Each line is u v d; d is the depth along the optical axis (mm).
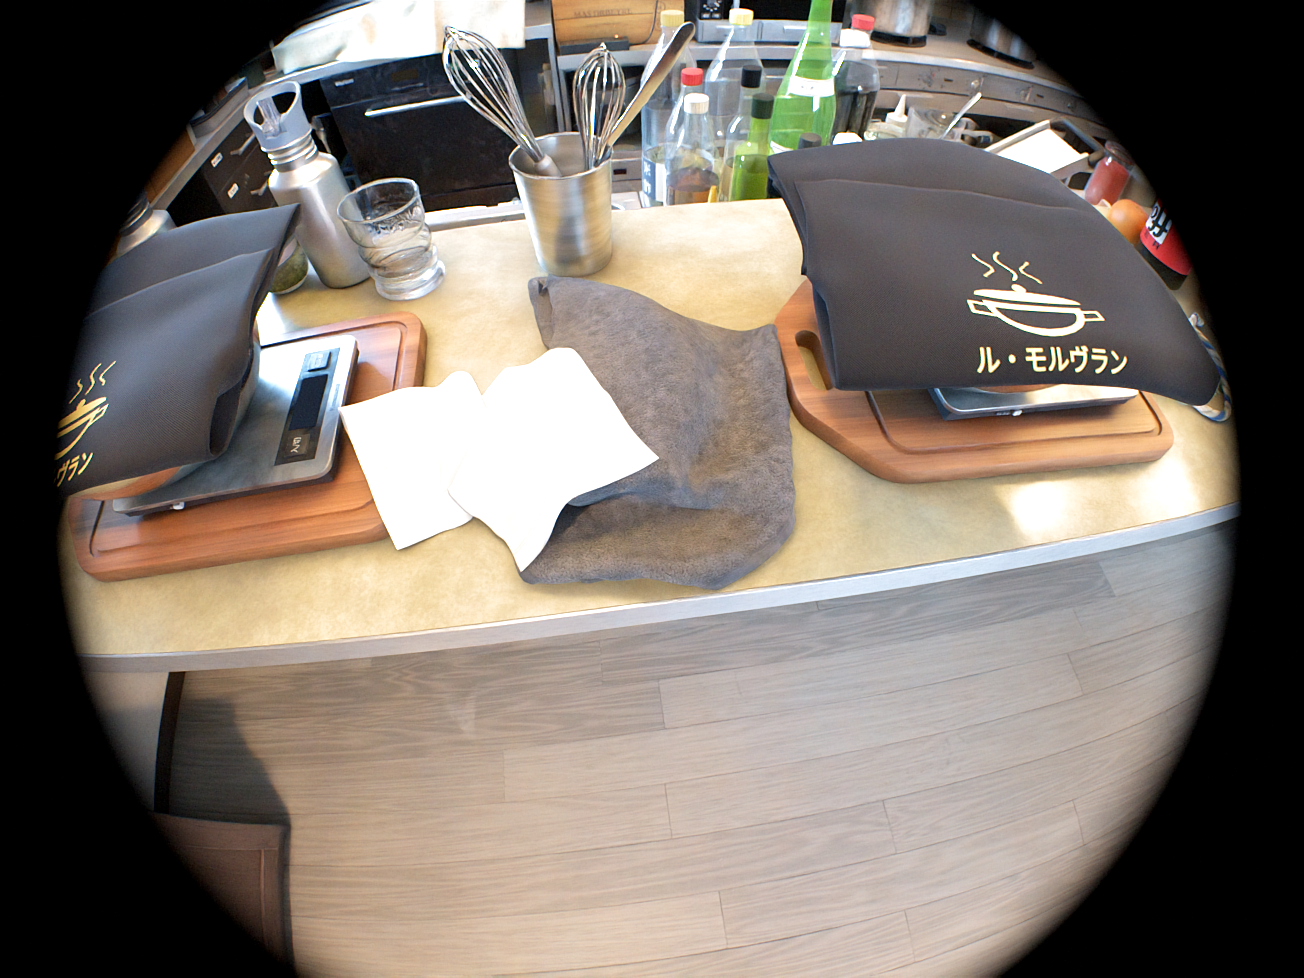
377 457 390
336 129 1888
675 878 1061
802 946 981
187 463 260
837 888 1038
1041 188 391
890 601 1380
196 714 1233
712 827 1113
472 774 1177
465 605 354
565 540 359
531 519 359
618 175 1876
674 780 1168
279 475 364
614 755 1198
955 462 385
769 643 1329
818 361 463
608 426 386
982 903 996
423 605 355
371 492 380
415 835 1105
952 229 344
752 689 1271
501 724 1237
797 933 995
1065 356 277
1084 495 391
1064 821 1068
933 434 399
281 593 360
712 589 353
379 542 381
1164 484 395
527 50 1889
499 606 354
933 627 1338
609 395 398
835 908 1017
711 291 524
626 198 989
